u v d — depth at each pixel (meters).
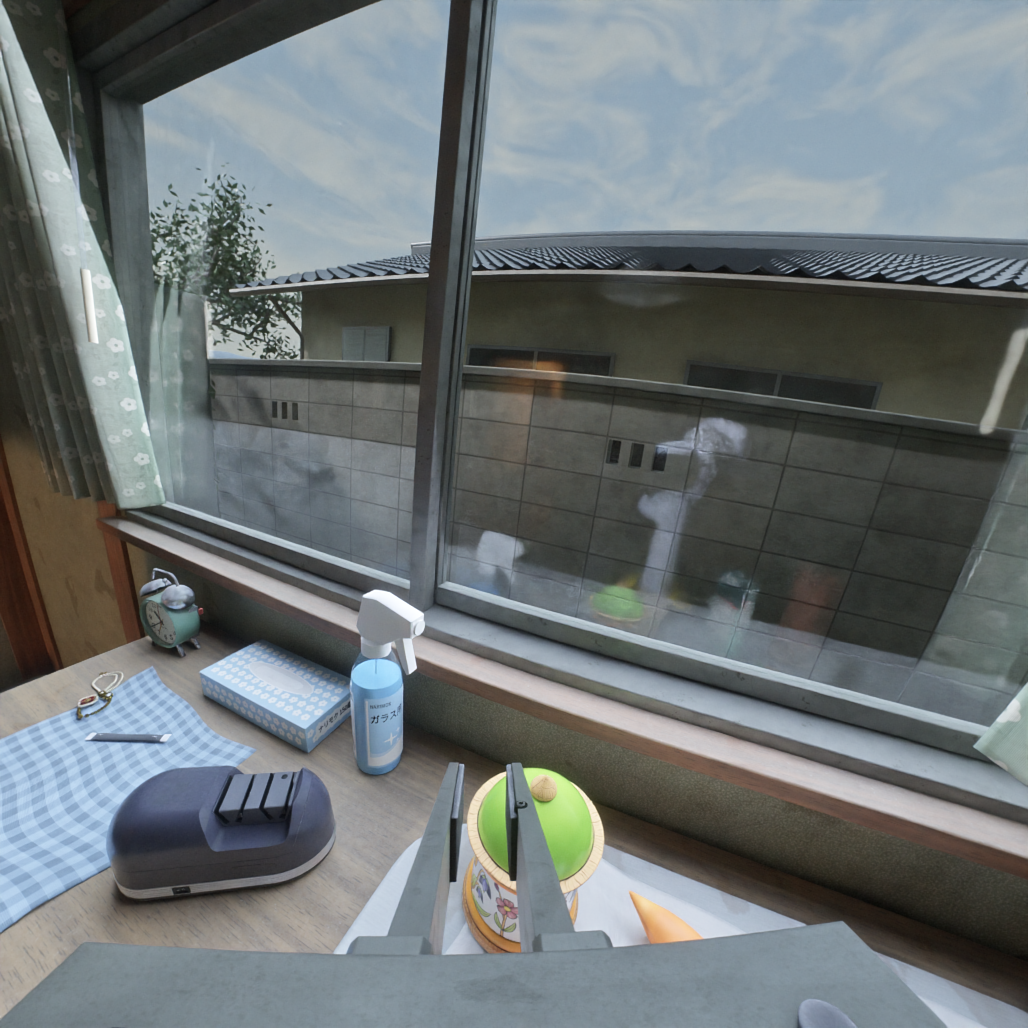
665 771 0.462
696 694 0.456
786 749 0.396
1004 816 0.326
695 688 0.468
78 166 0.555
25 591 1.267
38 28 0.483
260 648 0.644
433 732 0.599
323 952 0.309
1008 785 0.343
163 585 0.643
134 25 0.513
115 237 0.682
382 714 0.464
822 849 0.408
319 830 0.364
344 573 0.619
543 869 0.081
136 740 0.475
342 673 0.651
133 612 0.922
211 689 0.565
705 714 0.424
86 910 0.305
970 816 0.327
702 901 0.356
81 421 0.707
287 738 0.519
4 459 1.107
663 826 0.482
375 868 0.384
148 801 0.321
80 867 0.334
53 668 1.375
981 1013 0.275
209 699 0.572
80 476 0.754
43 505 1.058
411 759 0.528
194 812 0.320
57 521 1.037
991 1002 0.282
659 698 0.444
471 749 0.577
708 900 0.357
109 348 0.649
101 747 0.460
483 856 0.286
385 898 0.334
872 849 0.386
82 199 0.569
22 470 1.072
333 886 0.361
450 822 0.103
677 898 0.356
